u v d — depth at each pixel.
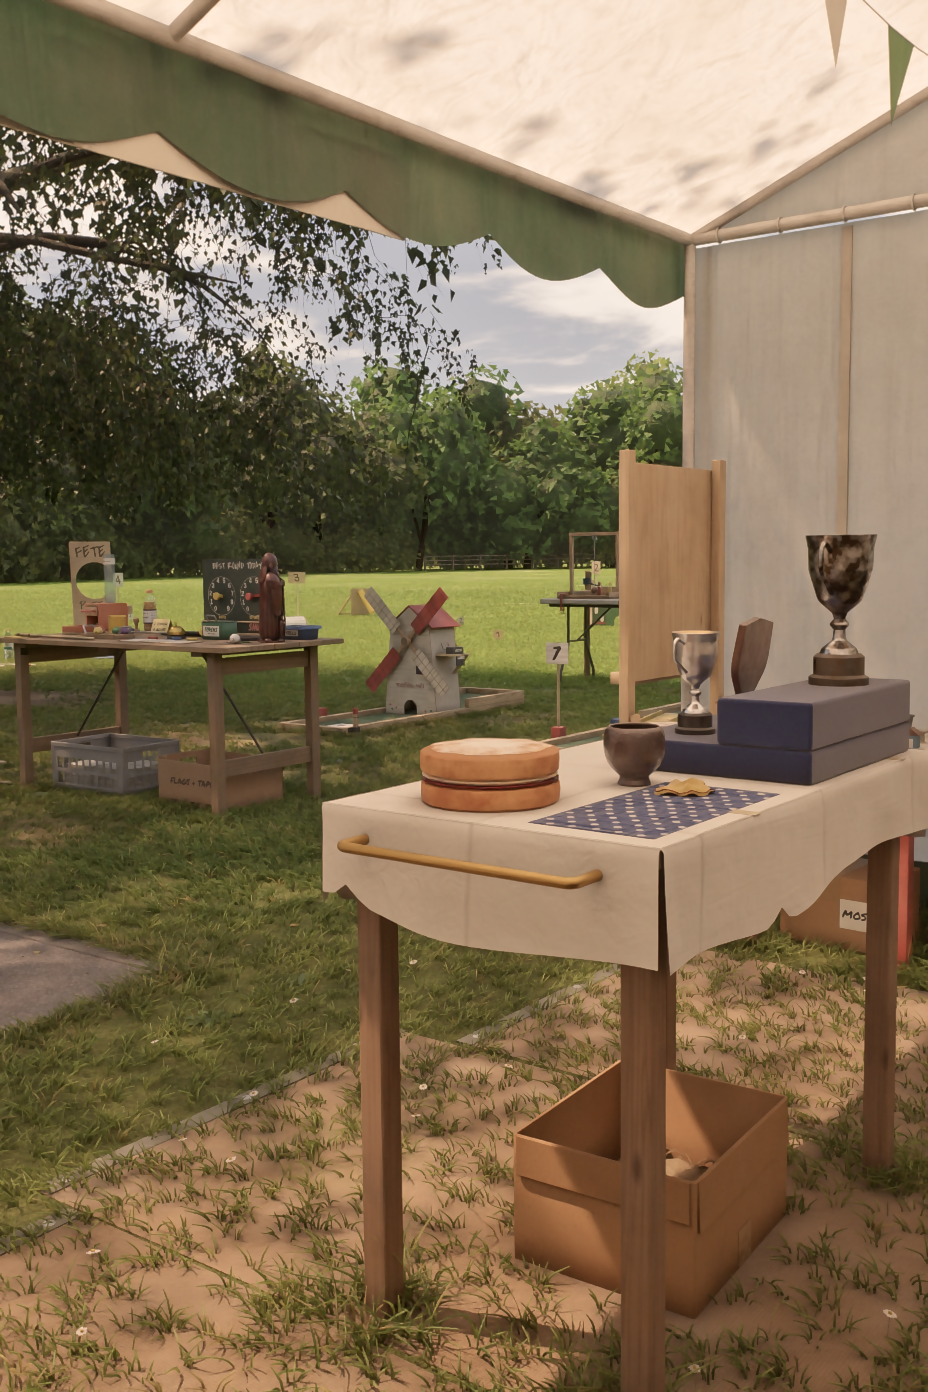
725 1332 1.850
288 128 2.825
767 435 4.120
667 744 2.041
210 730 5.496
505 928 1.646
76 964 3.570
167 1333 1.863
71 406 9.151
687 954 1.569
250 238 10.154
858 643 4.005
